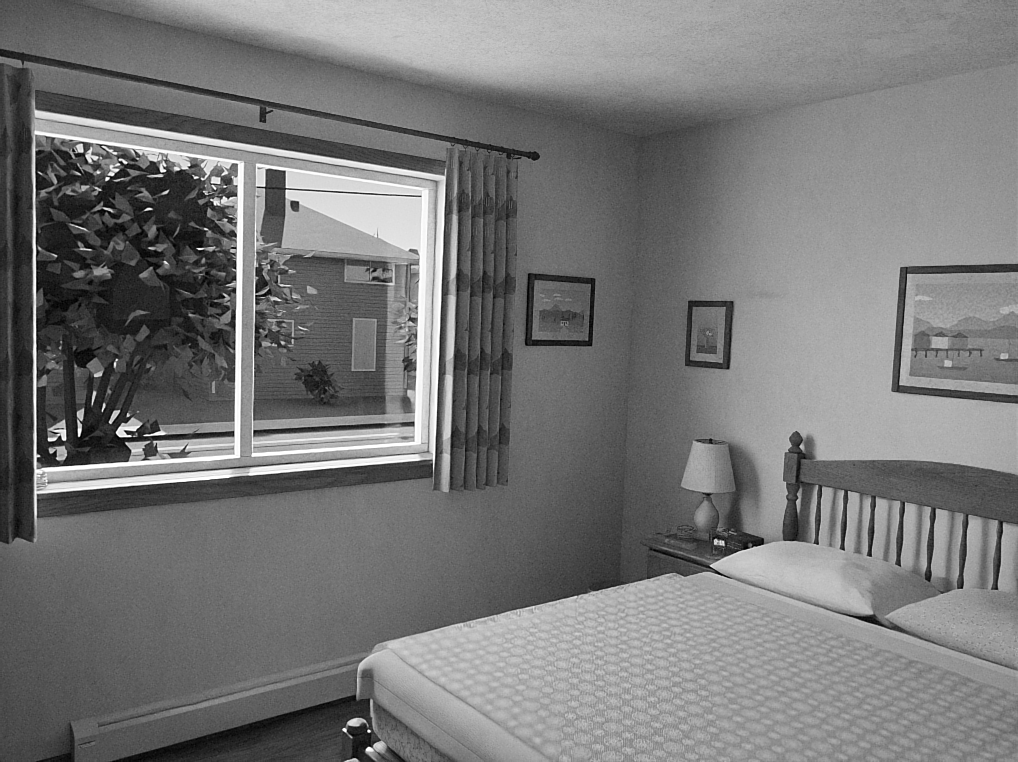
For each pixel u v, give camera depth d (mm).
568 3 2404
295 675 3154
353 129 3151
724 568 3044
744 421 3645
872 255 3177
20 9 2467
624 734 1825
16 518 2523
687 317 3854
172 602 2883
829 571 2812
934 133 2989
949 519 2971
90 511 2686
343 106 3119
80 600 2702
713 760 1737
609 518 4173
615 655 2267
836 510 3311
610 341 4075
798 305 3428
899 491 3047
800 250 3417
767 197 3535
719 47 2734
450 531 3581
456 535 3603
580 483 4030
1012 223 2794
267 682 3087
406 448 3541
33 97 2425
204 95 2726
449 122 3409
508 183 3526
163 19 2668
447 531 3572
